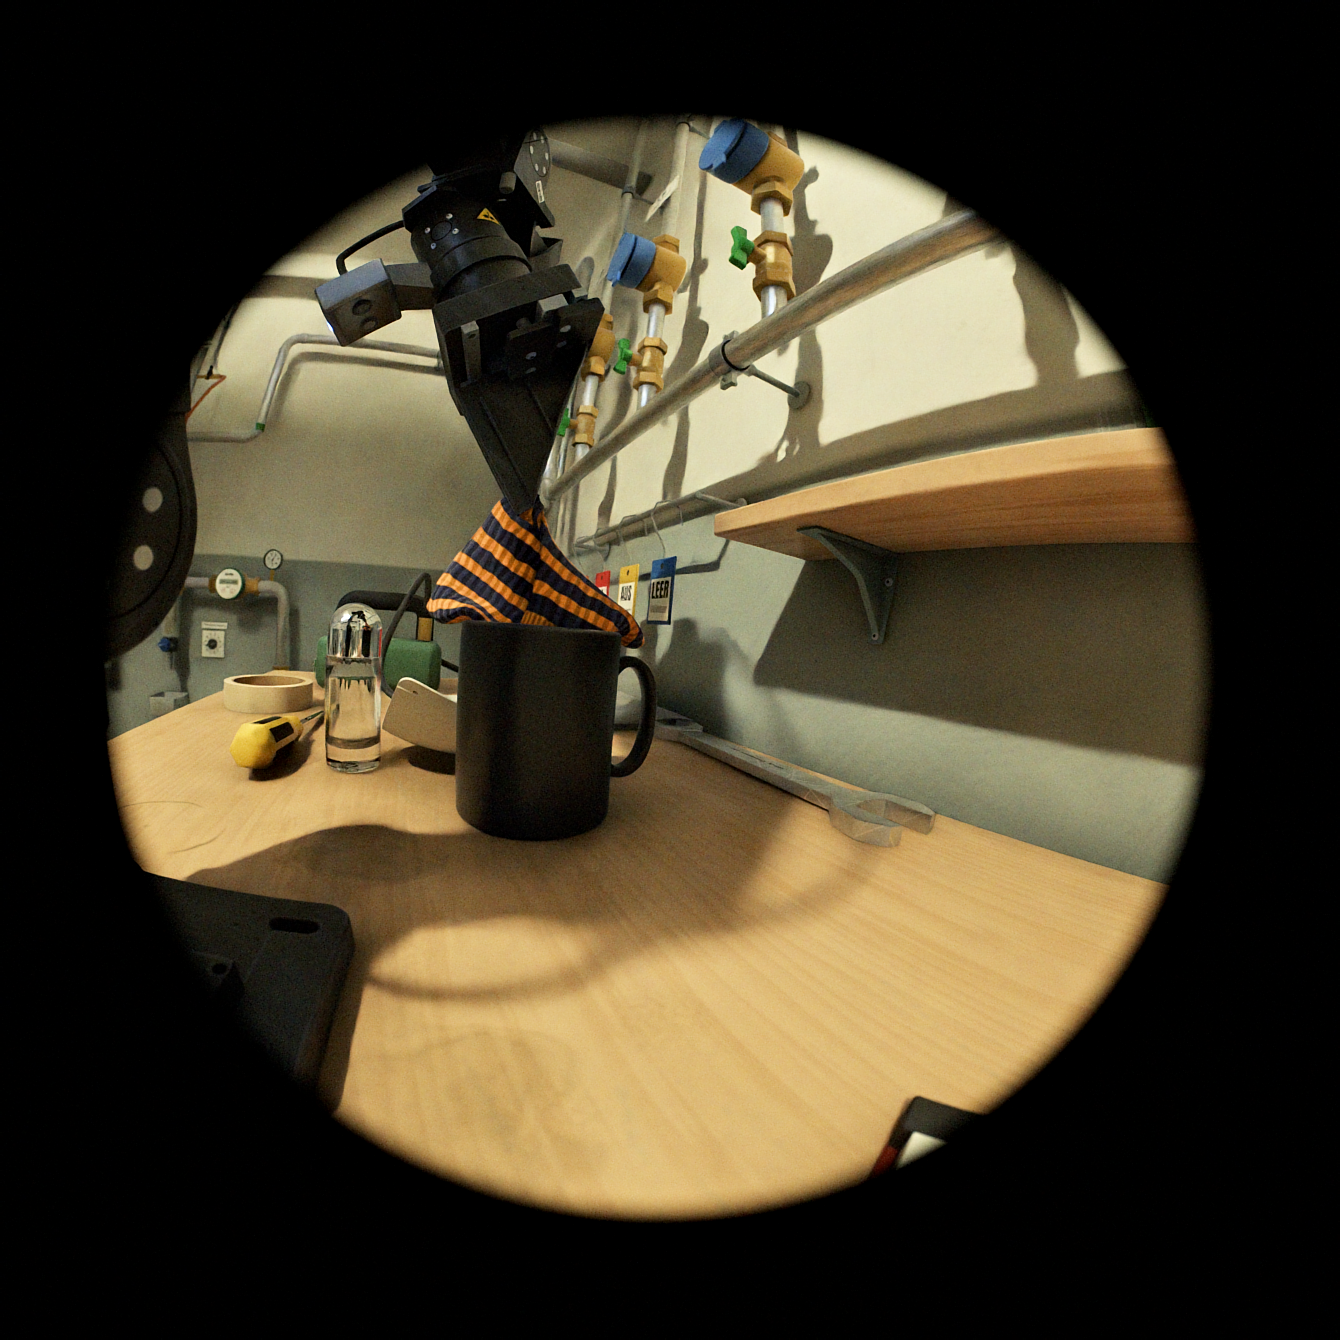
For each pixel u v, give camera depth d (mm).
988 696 253
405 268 174
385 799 214
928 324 271
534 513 224
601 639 206
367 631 240
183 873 100
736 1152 57
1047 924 125
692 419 578
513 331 175
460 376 205
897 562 313
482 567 223
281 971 72
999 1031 79
